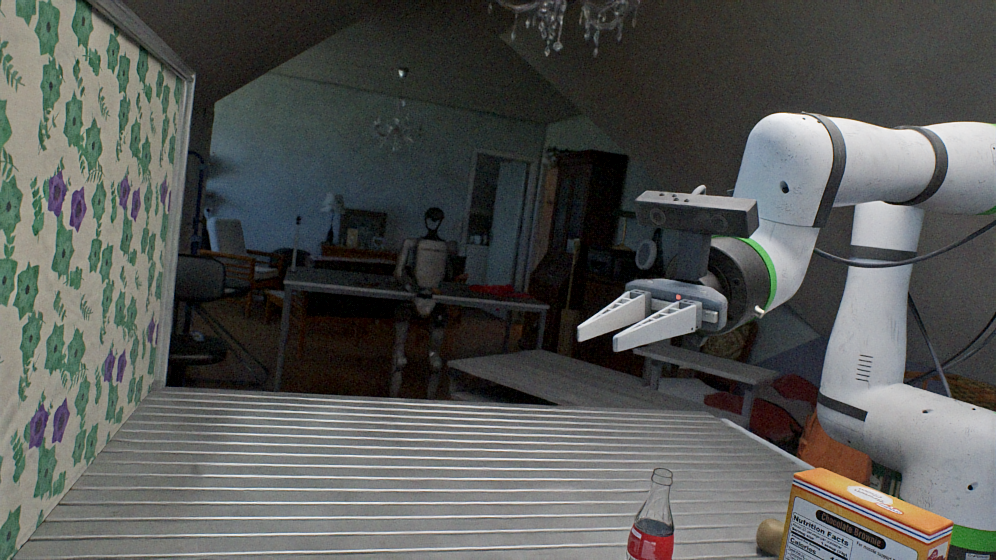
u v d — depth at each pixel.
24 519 0.705
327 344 5.713
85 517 0.781
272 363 4.854
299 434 1.149
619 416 1.546
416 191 7.754
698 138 3.246
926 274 2.534
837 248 2.902
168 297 1.268
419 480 1.038
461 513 0.936
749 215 0.600
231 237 6.583
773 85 2.538
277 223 7.308
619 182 6.026
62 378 0.774
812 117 0.717
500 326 7.909
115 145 0.877
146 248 1.108
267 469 0.988
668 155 3.618
